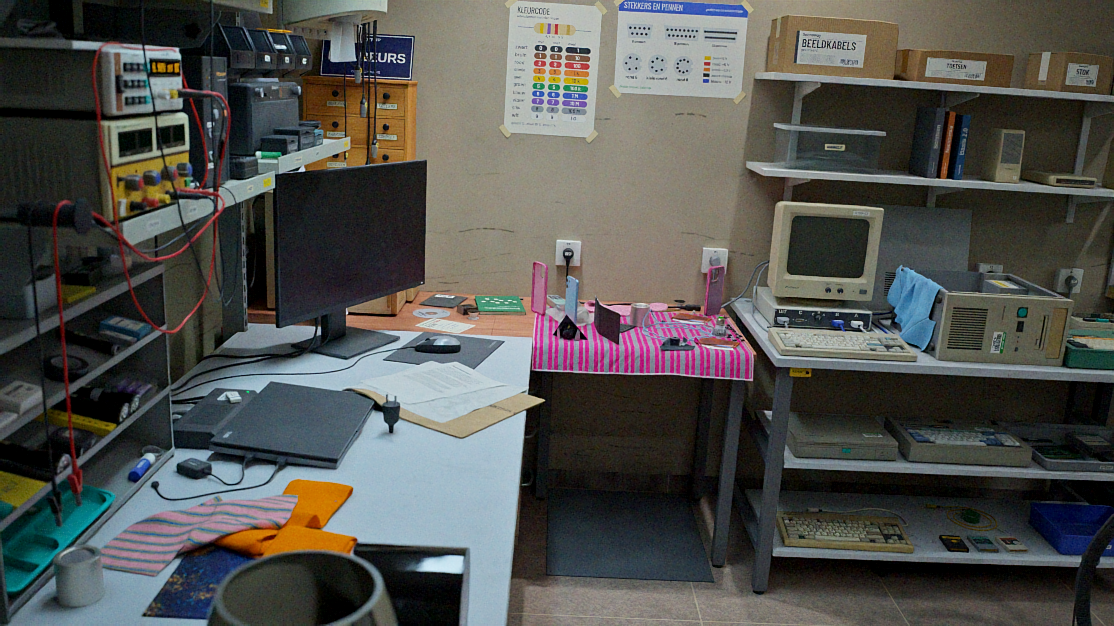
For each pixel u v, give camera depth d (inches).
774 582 110.97
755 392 130.88
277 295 85.49
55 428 57.03
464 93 120.41
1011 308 100.95
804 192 123.90
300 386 80.56
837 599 107.88
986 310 101.13
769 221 124.85
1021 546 109.12
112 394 60.98
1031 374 100.65
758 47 119.19
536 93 120.43
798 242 111.46
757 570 107.20
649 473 133.85
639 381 130.36
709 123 121.57
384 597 30.88
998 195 124.14
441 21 118.14
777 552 106.43
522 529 120.69
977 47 119.31
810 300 114.80
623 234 125.16
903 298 109.99
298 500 61.99
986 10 118.15
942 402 131.47
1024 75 120.21
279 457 67.42
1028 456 104.96
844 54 109.19
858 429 108.27
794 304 114.36
